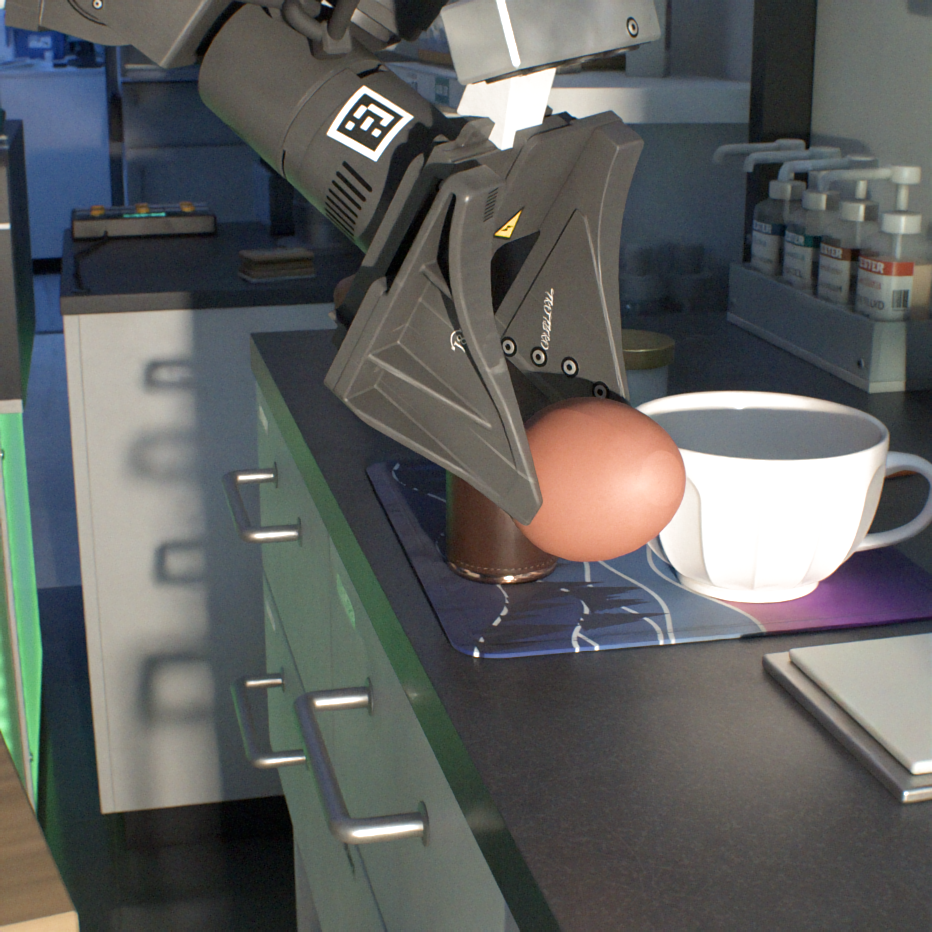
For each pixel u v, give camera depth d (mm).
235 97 560
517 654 636
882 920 452
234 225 2534
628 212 1778
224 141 5093
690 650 644
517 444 522
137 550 2056
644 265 1407
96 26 546
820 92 1290
